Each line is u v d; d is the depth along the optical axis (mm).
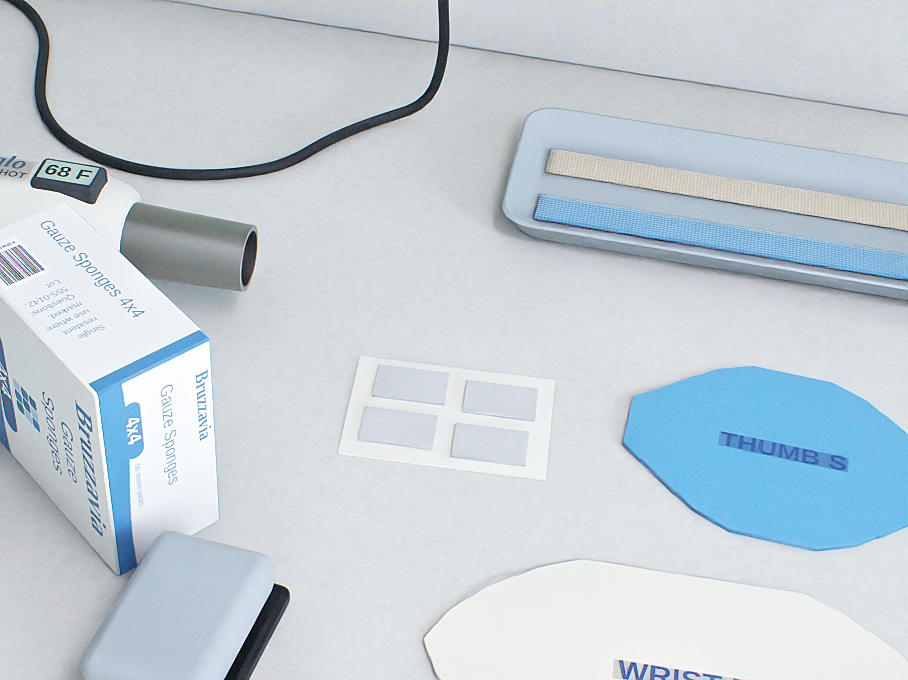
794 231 996
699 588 780
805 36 1077
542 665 741
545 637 753
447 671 735
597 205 999
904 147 1077
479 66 1117
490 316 923
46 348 707
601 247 964
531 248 972
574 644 751
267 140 1037
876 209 1014
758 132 1079
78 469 744
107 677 683
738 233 987
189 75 1087
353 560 784
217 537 789
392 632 753
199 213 977
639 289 950
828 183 1033
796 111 1101
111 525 742
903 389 900
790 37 1080
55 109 1048
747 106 1101
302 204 990
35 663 728
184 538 736
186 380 718
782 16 1070
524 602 767
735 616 769
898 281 966
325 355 891
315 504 809
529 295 939
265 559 728
